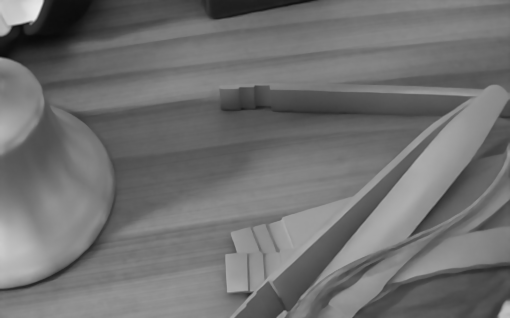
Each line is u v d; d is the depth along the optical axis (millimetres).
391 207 375
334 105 413
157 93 426
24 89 357
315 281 367
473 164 399
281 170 404
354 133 413
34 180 365
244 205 397
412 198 376
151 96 425
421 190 377
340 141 411
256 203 397
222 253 386
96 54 438
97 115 421
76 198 383
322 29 441
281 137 413
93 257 387
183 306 375
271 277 358
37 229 374
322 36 439
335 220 367
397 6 447
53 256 379
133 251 388
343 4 448
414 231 382
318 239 364
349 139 411
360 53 434
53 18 420
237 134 414
